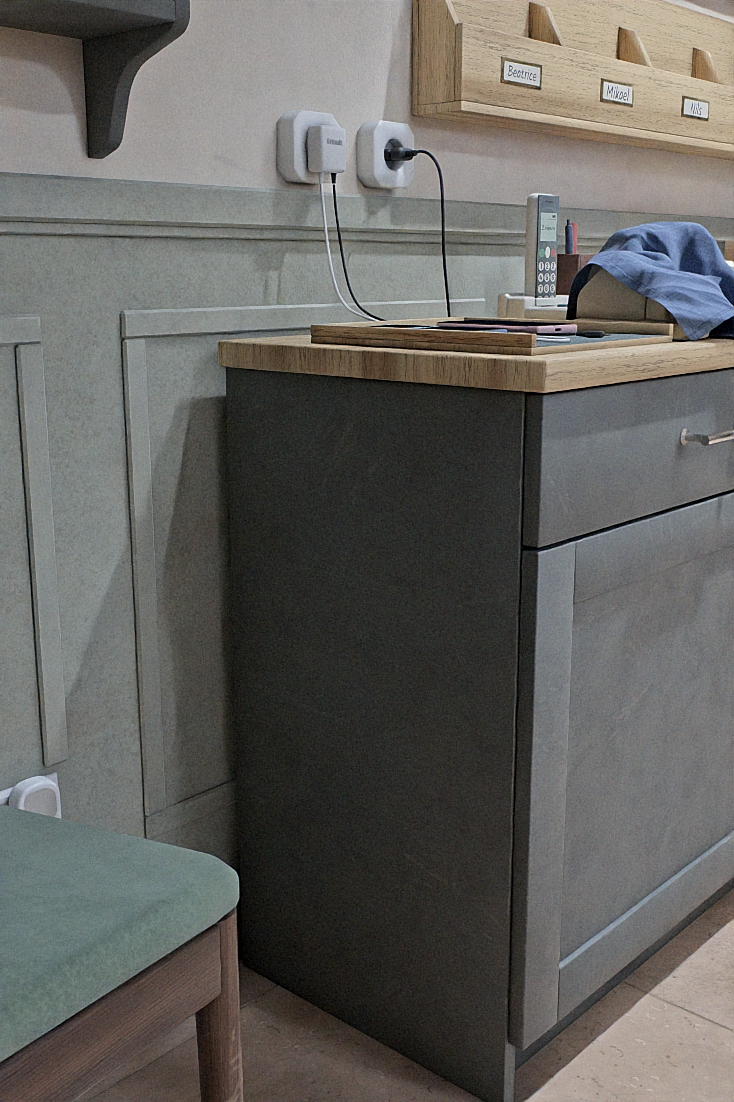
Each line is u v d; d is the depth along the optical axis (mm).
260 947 1514
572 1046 1385
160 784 1423
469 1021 1287
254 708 1441
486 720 1198
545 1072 1341
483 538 1161
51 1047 706
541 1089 1313
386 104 1542
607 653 1264
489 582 1166
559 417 1114
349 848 1369
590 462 1167
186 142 1317
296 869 1440
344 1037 1402
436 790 1261
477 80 1539
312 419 1290
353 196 1502
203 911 793
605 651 1260
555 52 1654
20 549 1239
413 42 1556
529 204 1565
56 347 1234
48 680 1282
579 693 1233
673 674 1388
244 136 1376
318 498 1305
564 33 1785
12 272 1184
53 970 704
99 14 1073
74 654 1310
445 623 1213
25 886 798
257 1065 1353
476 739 1212
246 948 1535
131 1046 764
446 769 1247
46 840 862
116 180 1242
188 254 1342
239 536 1405
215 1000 839
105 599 1330
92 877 810
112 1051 750
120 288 1282
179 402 1365
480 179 1709
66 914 764
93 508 1299
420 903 1307
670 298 1310
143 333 1305
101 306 1267
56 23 1113
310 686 1366
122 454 1317
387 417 1218
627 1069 1345
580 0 1803
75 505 1281
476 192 1707
